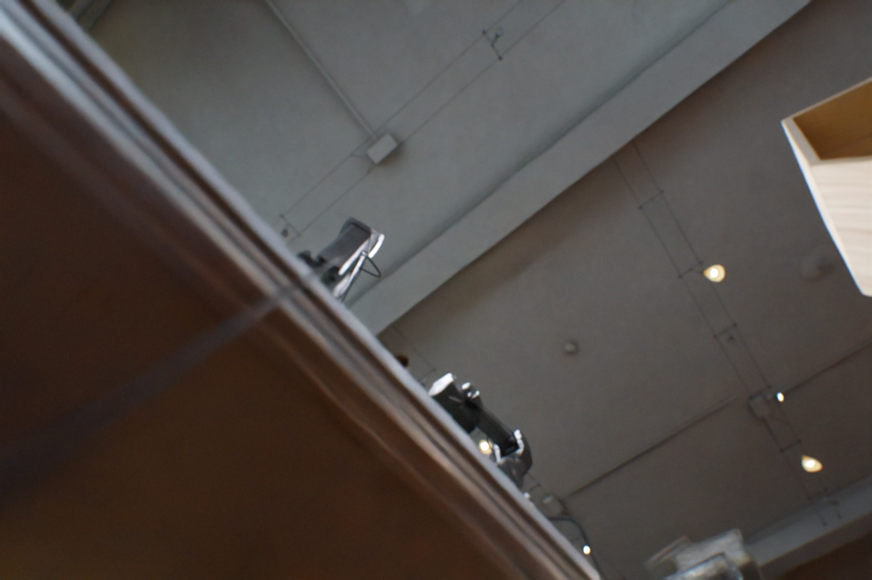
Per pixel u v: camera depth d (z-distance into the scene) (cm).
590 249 264.0
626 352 292.7
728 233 262.9
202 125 230.6
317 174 242.1
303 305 32.2
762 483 342.8
